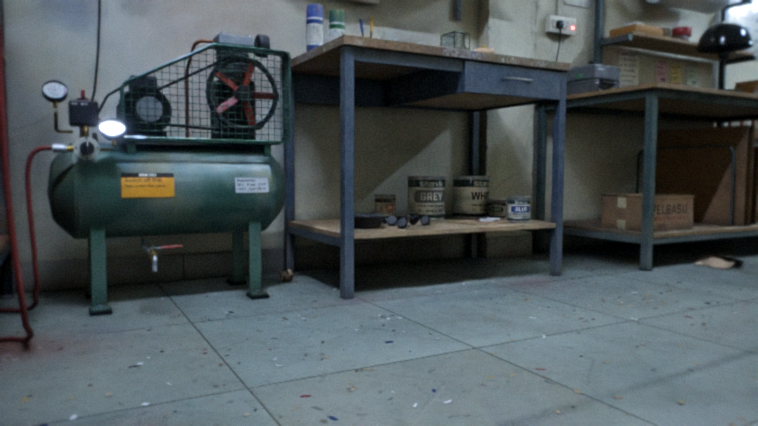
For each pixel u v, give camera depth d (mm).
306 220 2453
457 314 1751
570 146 3236
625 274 2449
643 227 2538
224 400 1089
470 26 2863
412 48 1987
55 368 1259
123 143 1867
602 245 3393
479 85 2143
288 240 2420
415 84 2393
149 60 2177
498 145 2891
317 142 2517
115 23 2114
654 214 2641
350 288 1948
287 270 2426
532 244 3133
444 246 2858
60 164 1719
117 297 1961
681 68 3650
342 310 1794
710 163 3039
